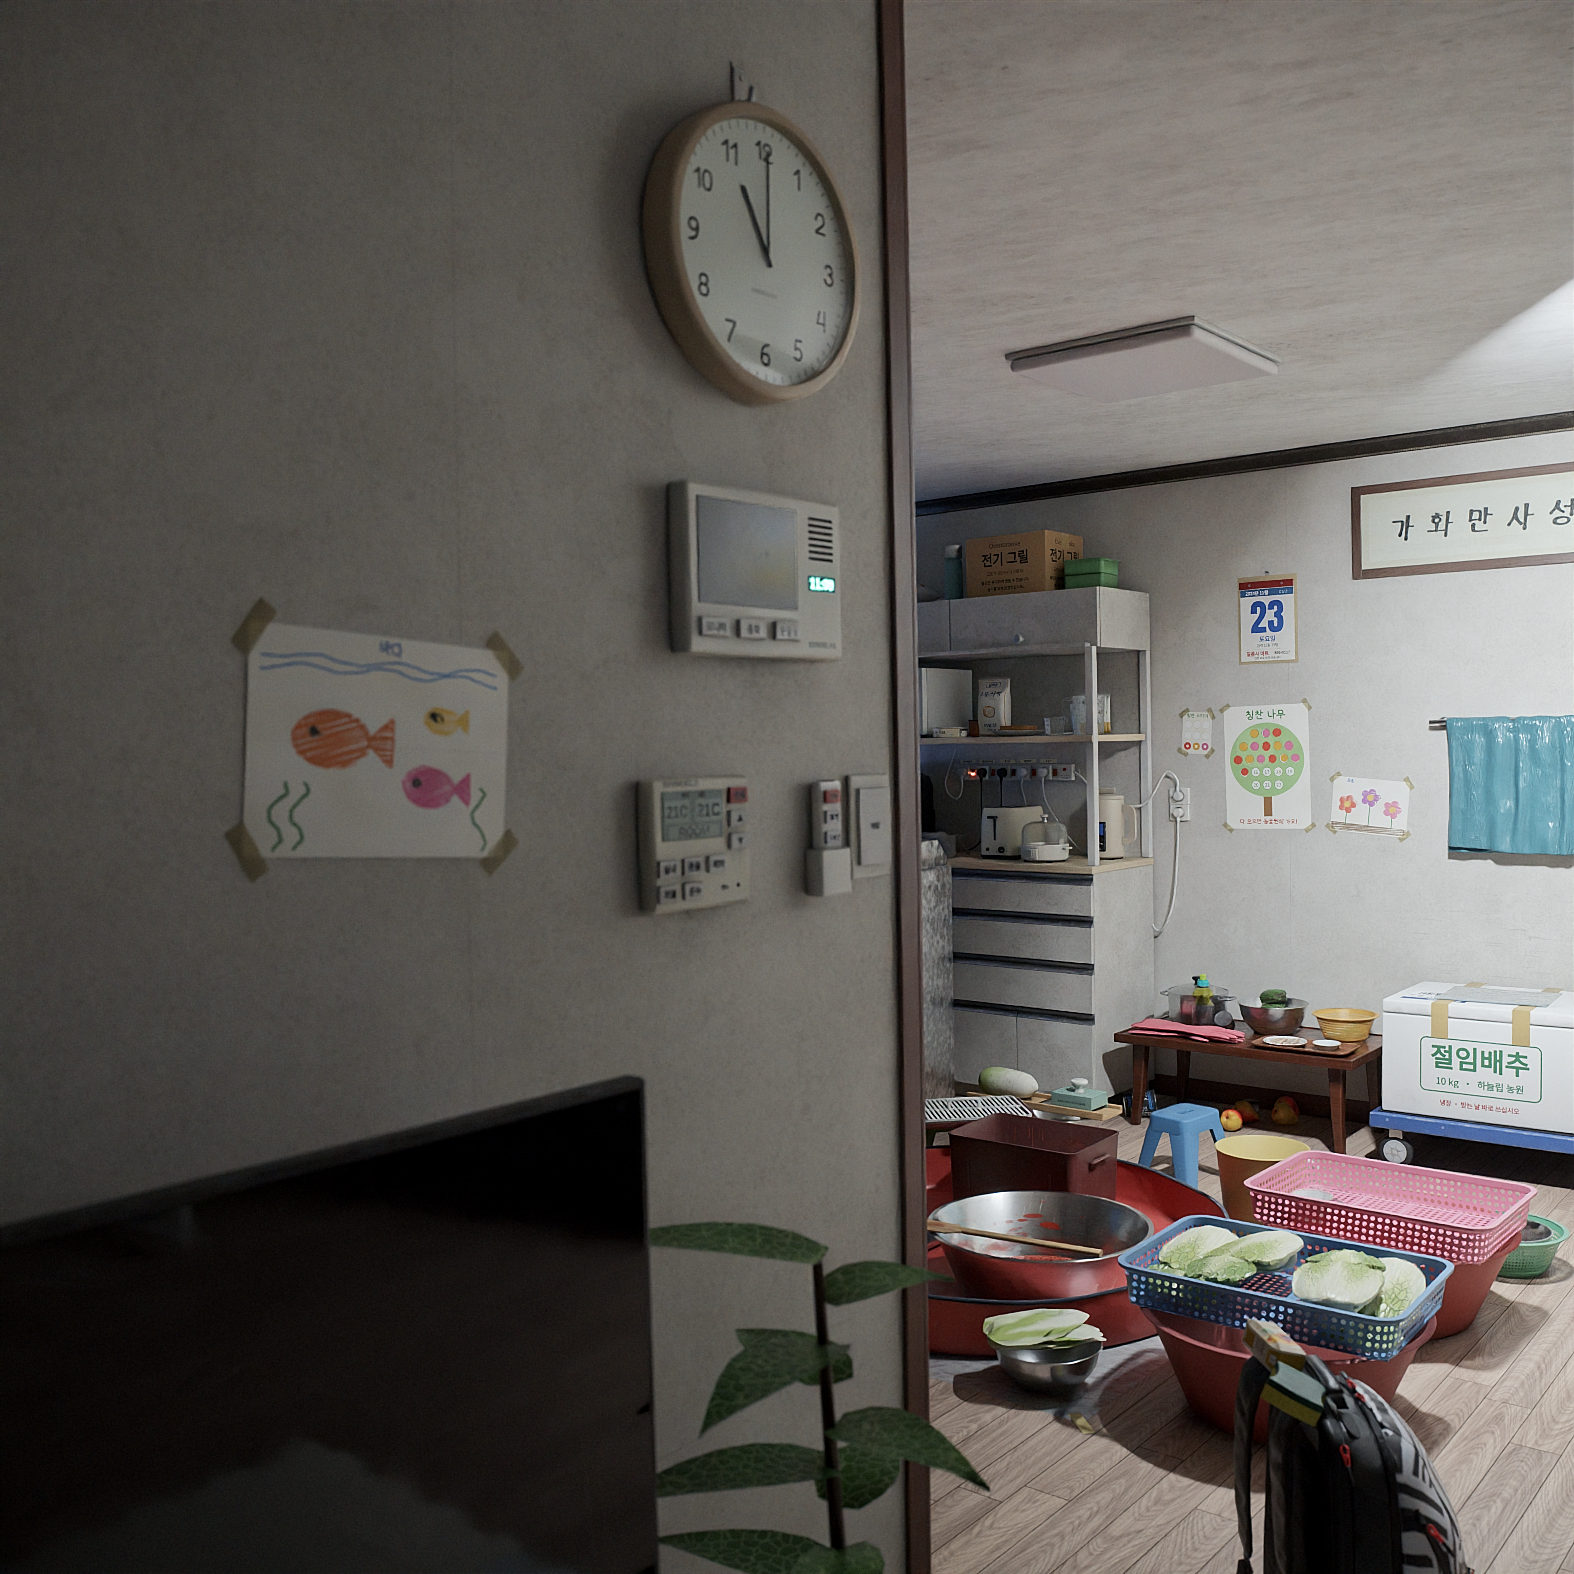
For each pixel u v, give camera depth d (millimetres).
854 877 1675
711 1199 1512
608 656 1401
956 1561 2308
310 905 1163
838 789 1634
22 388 989
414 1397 982
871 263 1705
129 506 1048
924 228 2709
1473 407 4267
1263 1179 3383
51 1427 798
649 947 1444
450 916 1265
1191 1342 2653
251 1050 1124
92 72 1020
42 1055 1004
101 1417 820
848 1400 1687
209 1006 1098
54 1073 1010
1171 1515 2427
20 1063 992
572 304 1363
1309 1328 2605
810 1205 1633
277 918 1141
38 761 1001
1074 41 1969
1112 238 2777
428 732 1245
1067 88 2118
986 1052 5268
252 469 1121
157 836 1067
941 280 3024
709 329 1442
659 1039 1455
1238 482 5060
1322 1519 1757
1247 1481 1934
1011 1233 3626
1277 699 5003
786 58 1589
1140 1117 4937
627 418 1417
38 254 995
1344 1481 1723
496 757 1299
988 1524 2419
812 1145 1635
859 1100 1698
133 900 1053
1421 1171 3380
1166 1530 2380
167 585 1071
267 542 1132
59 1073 1012
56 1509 799
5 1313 780
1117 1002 5115
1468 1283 3040
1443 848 4665
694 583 1448
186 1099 1084
